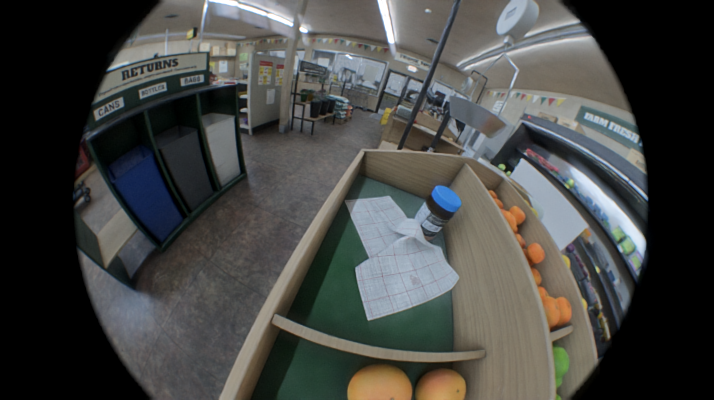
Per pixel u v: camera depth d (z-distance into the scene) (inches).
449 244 18.15
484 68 111.24
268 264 35.59
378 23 105.06
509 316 6.36
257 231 41.30
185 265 25.12
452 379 5.36
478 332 8.03
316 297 10.98
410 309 11.90
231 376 3.06
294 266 8.59
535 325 4.18
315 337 6.17
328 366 7.26
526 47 35.47
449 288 14.04
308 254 10.65
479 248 12.66
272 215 47.16
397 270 14.55
